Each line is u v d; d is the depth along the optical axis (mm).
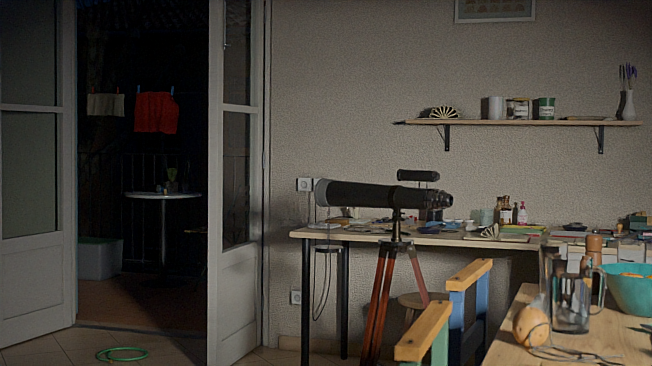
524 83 4071
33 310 4681
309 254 3717
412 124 4256
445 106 4008
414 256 2893
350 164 4371
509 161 4112
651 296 1948
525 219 3980
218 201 3951
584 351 1662
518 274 4125
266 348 4549
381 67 4293
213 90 3911
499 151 4125
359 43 4323
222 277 4064
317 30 4392
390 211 4315
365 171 4347
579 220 4021
